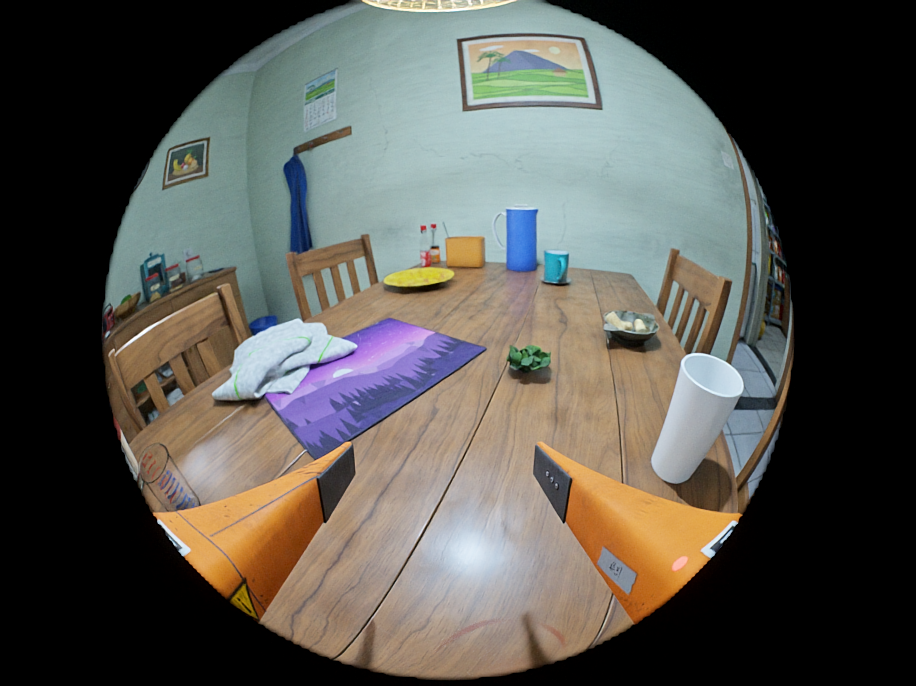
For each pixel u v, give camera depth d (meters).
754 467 0.252
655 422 0.323
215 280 1.460
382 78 1.199
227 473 0.274
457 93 1.134
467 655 0.112
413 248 1.586
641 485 0.242
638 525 0.058
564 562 0.186
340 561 0.197
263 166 1.736
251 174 1.812
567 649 0.095
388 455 0.323
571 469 0.107
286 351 0.472
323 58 1.204
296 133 1.526
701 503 0.189
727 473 0.205
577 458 0.296
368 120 1.345
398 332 0.629
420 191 1.433
